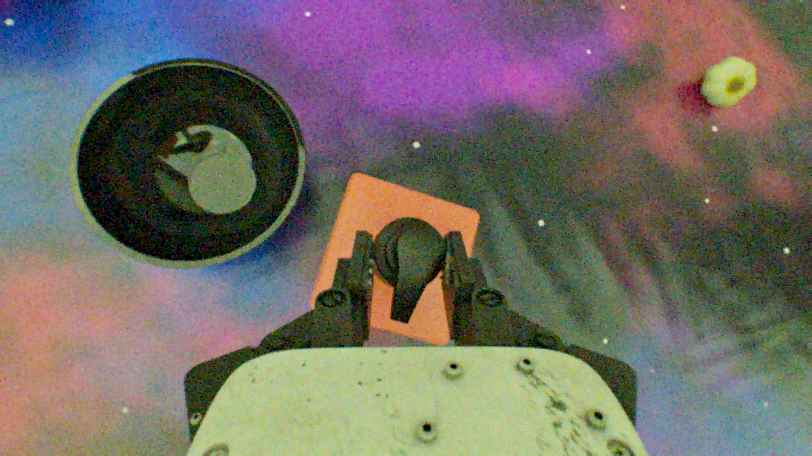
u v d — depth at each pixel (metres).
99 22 0.334
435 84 0.380
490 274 0.355
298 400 0.091
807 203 0.434
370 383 0.095
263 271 0.322
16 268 0.292
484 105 0.385
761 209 0.422
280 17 0.364
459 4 0.401
